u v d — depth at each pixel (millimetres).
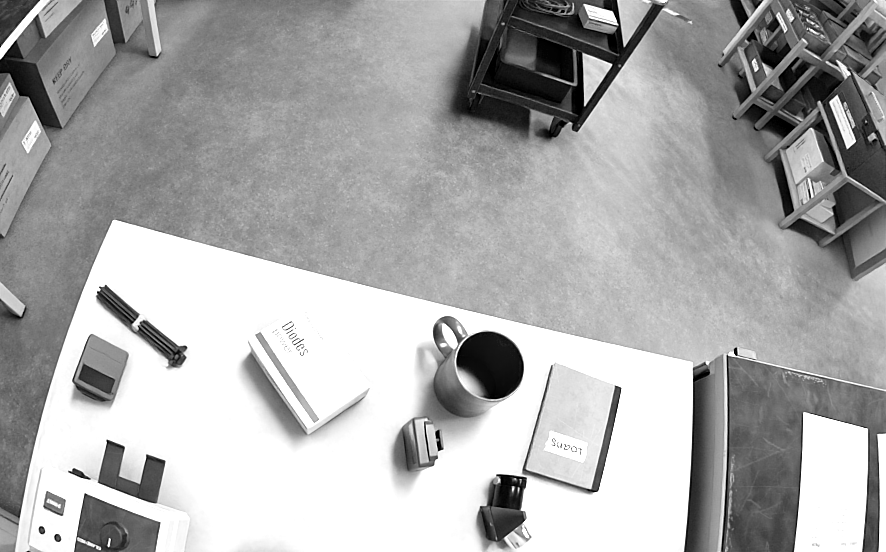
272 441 577
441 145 1968
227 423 572
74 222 1485
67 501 386
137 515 405
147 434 538
